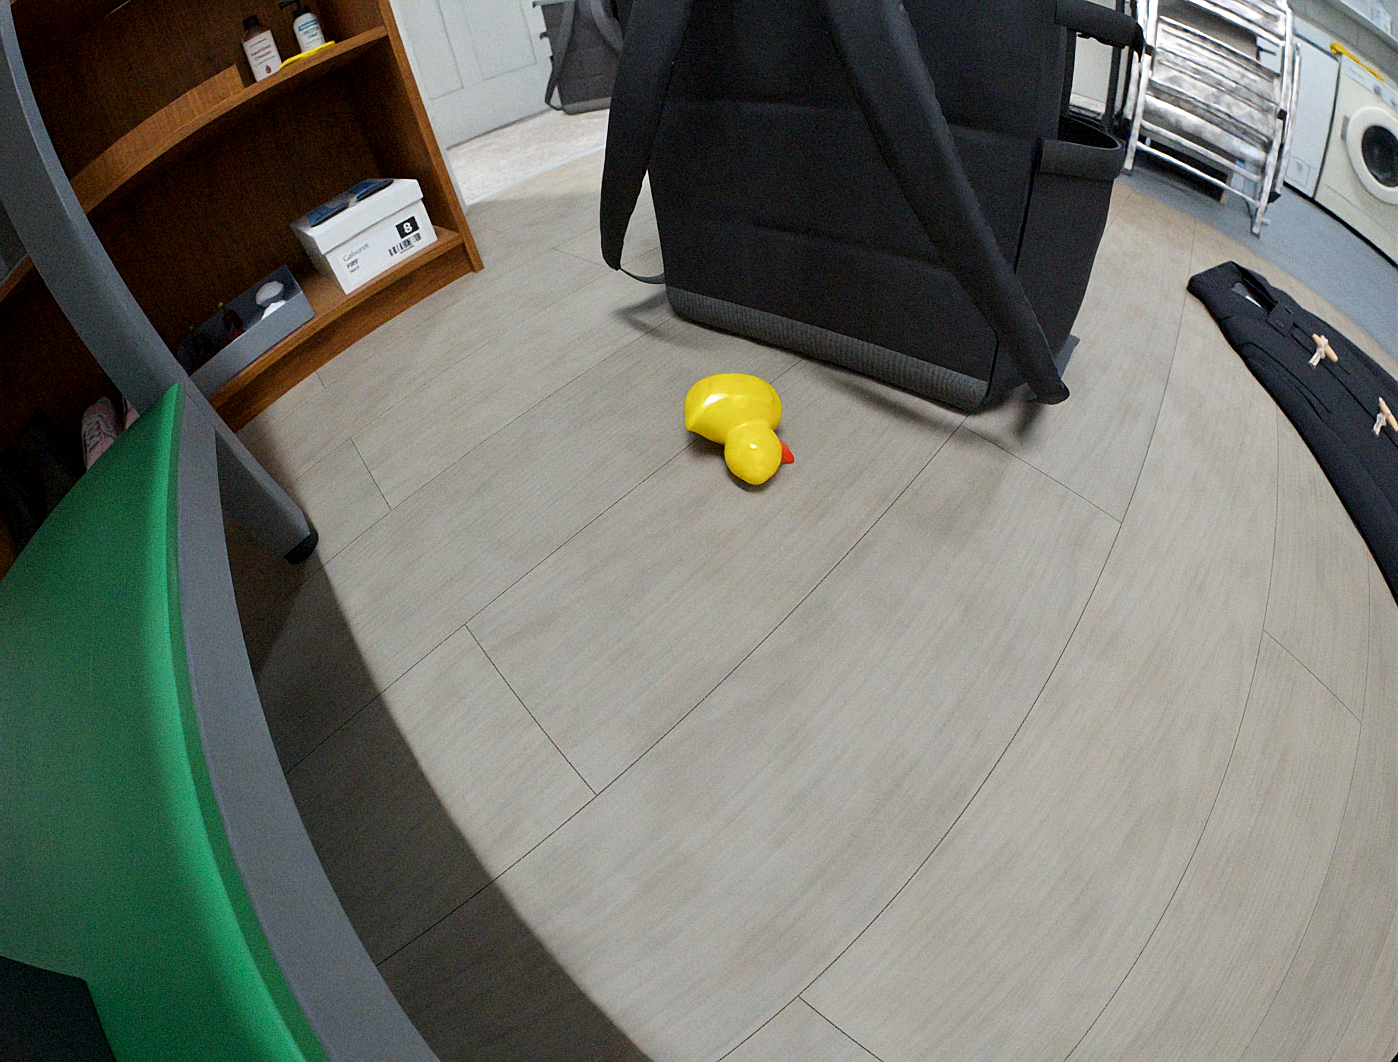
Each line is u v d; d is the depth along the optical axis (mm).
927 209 280
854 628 364
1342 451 319
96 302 225
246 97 422
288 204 802
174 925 80
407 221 731
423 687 381
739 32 311
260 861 116
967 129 279
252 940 85
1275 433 389
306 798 328
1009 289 296
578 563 434
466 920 269
